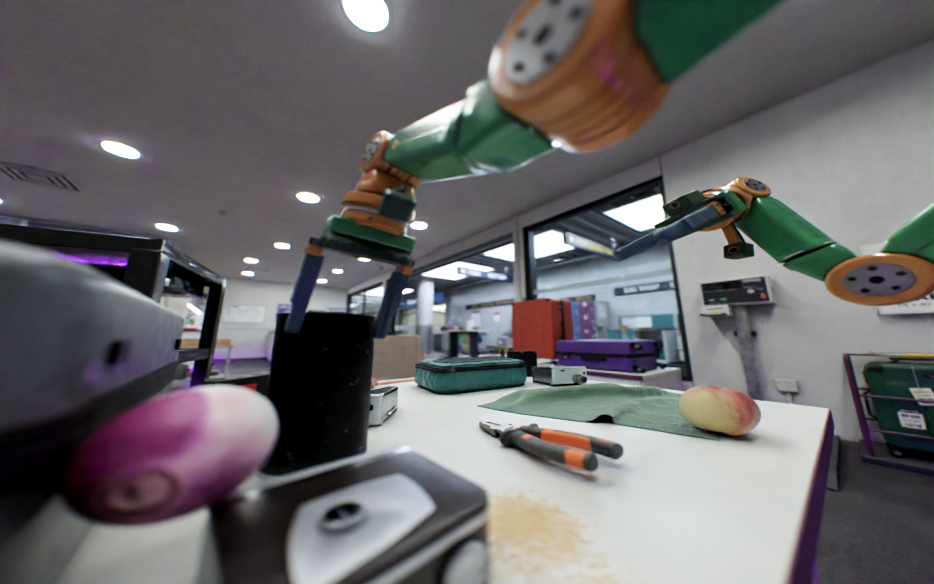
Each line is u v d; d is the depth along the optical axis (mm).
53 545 129
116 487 116
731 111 1985
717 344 2008
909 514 912
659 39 120
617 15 110
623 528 196
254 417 155
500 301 10067
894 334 1475
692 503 225
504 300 9923
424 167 242
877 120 1600
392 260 300
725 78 1730
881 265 298
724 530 193
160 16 1382
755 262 1910
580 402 563
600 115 145
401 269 317
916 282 282
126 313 173
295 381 278
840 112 1707
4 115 1989
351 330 306
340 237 268
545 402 548
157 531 195
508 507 220
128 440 123
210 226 3987
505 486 252
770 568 162
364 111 1970
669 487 249
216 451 134
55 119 2028
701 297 1986
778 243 369
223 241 4609
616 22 111
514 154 192
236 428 144
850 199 1638
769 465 290
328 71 1672
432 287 10099
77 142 2267
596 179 2839
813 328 1684
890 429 1284
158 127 2110
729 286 1875
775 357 1787
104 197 3153
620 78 129
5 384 102
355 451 295
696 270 2154
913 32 1472
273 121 2057
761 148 1958
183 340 3100
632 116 151
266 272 6770
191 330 4649
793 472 275
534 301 2662
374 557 118
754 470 279
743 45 1534
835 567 705
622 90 135
